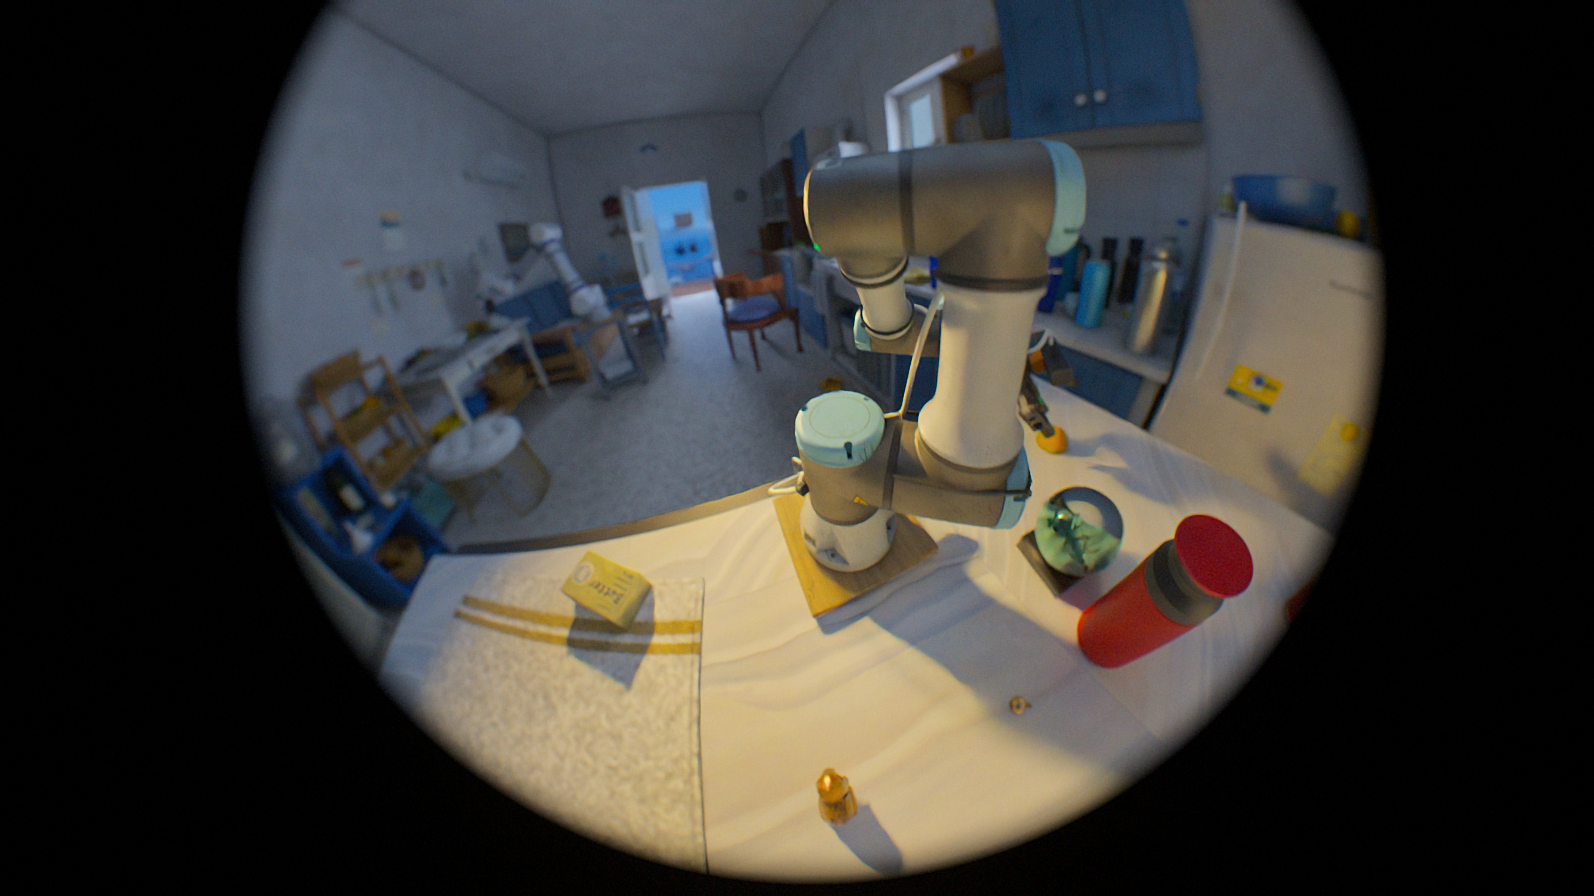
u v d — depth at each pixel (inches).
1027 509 11.56
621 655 6.31
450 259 57.53
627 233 166.23
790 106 130.17
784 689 5.94
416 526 19.68
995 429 6.67
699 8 68.59
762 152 188.79
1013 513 6.56
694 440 61.27
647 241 178.69
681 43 86.08
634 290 177.03
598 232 157.95
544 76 74.90
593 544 11.42
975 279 5.83
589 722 3.34
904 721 4.44
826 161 7.02
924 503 7.73
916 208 5.81
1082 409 17.10
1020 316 5.79
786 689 5.94
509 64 58.52
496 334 57.39
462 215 63.39
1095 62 19.02
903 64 59.25
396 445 27.74
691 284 248.73
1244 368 8.54
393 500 17.01
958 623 7.48
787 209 121.06
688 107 149.34
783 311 91.46
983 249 5.52
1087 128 23.03
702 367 96.31
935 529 11.96
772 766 3.22
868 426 9.38
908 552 10.71
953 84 43.71
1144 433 12.94
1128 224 28.46
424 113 39.63
